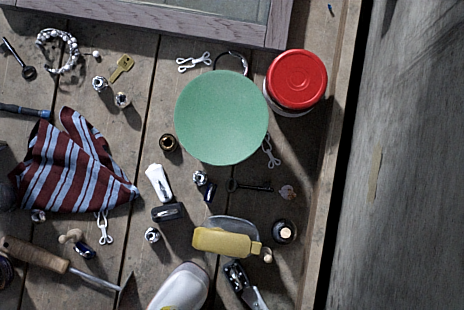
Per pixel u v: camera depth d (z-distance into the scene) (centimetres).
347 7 127.4
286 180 135.2
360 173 114.8
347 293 109.4
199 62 135.8
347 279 111.2
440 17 80.5
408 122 87.7
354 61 141.1
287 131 135.4
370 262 96.5
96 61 135.8
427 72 82.3
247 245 109.6
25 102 135.6
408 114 88.3
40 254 131.9
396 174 89.6
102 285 134.6
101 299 134.5
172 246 134.8
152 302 117.7
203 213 135.0
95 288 134.6
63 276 134.7
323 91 121.2
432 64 80.7
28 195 133.3
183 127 123.8
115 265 134.7
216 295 134.5
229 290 134.6
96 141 133.2
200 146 123.7
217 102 123.9
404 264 78.8
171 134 134.3
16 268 134.7
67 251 134.8
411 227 78.4
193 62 135.1
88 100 135.6
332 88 130.3
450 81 72.4
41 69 135.8
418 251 74.1
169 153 135.3
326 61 135.8
